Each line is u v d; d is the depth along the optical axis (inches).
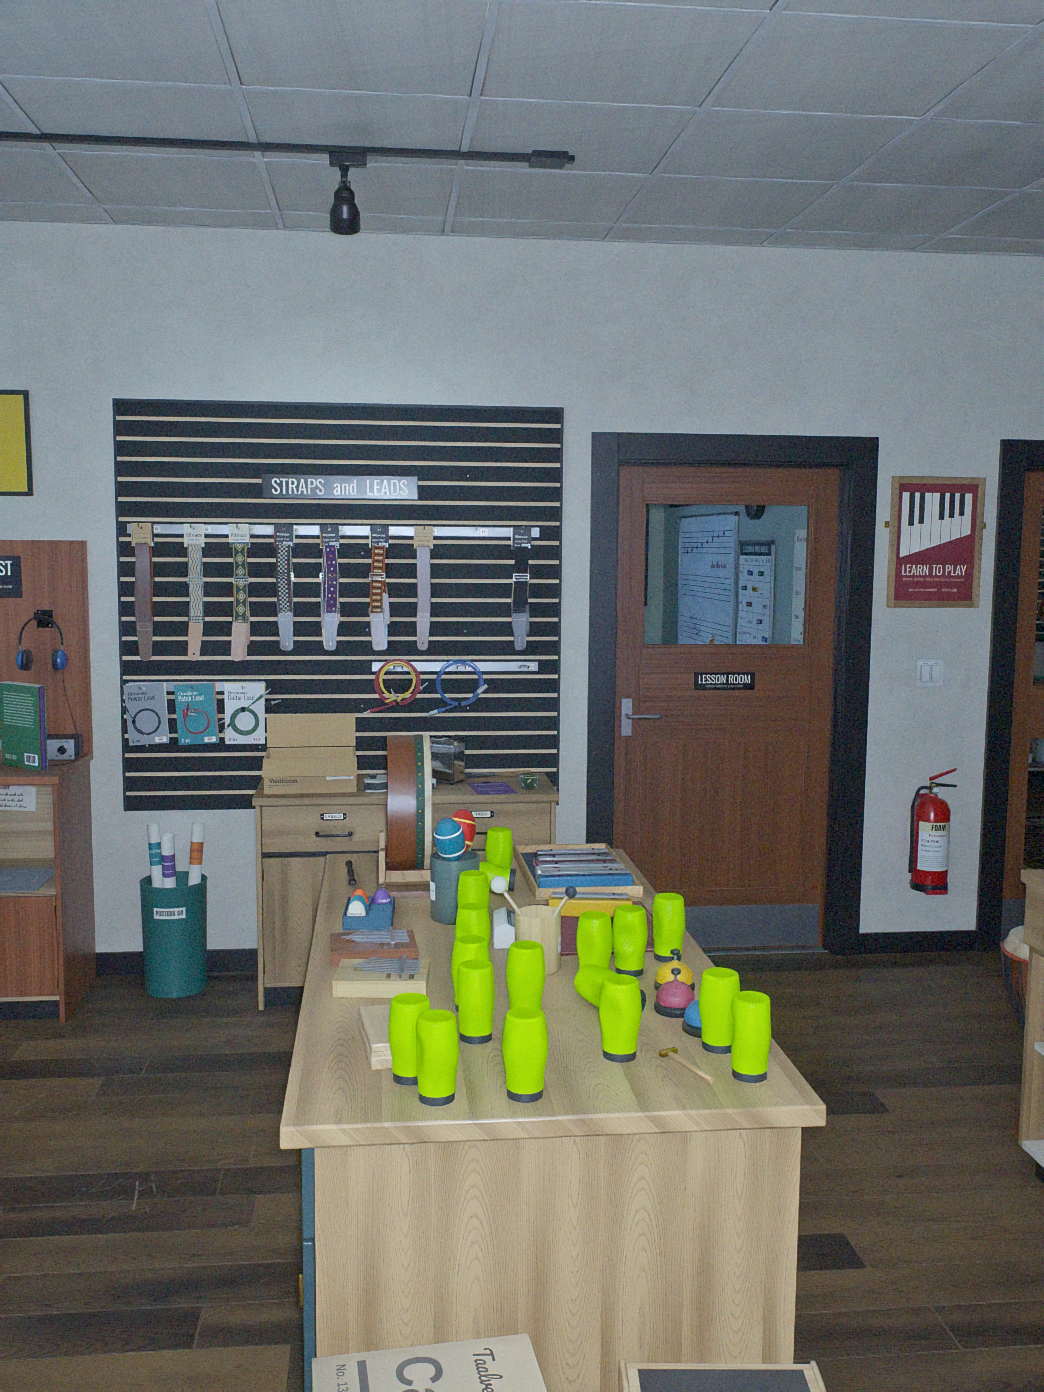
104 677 192.58
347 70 124.95
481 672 195.94
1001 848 210.48
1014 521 204.29
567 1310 78.87
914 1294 114.41
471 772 196.36
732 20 112.36
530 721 199.68
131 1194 130.86
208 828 196.88
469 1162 77.07
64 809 177.37
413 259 190.48
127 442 188.33
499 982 99.40
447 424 193.60
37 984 176.31
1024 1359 105.35
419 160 153.94
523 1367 72.24
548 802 184.06
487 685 198.29
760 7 109.61
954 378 201.51
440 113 137.28
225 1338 107.27
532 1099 77.99
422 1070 77.25
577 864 127.37
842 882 208.15
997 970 202.85
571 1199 78.06
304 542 192.77
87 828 191.19
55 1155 139.06
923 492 202.68
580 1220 78.28
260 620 193.41
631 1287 79.15
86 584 189.94
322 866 181.53
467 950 91.80
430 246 190.53
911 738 207.59
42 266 184.96
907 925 211.25
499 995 96.52
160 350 188.06
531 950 90.78
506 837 128.37
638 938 100.43
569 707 200.86
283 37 116.96
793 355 198.32
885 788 208.09
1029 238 189.84
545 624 198.18
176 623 192.09
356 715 197.17
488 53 119.93
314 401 191.28
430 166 155.87
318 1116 75.84
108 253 185.73
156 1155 139.25
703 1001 85.75
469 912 100.42
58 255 185.02
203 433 189.35
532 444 195.33
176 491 189.88
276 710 195.20
